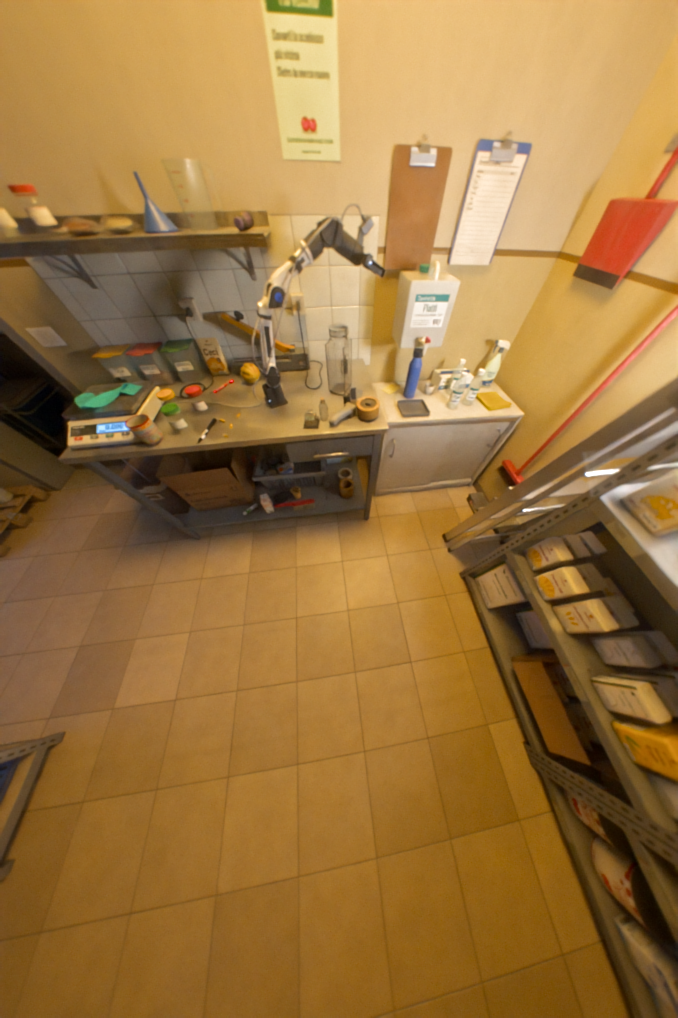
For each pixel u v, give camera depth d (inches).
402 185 31.07
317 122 26.31
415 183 31.05
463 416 49.70
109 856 32.94
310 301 41.68
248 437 35.46
